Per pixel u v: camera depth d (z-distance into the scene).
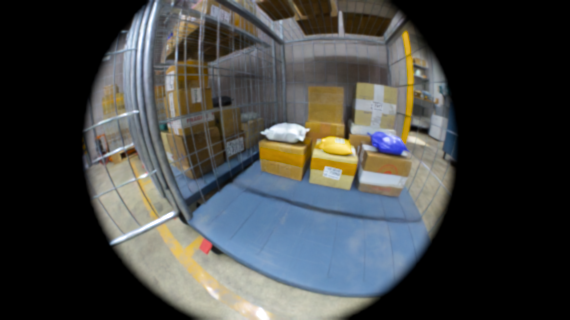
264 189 0.438
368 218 0.262
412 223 0.183
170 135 0.477
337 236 0.237
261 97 1.026
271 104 1.007
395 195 0.301
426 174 0.569
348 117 0.765
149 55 0.147
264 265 0.192
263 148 0.507
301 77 0.826
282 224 0.296
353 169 0.363
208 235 0.254
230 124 0.642
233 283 0.248
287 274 0.171
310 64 0.762
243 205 0.365
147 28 0.117
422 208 0.339
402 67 0.452
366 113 0.442
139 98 0.170
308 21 0.419
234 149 0.685
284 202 0.374
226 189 0.437
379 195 0.332
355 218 0.276
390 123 0.394
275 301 0.195
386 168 0.303
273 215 0.327
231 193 0.417
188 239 0.382
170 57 0.607
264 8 0.333
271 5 0.314
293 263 0.192
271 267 0.188
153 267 0.210
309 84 0.818
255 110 1.094
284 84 0.809
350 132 0.516
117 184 0.597
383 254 0.152
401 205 0.258
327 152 0.406
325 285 0.135
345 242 0.217
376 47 0.499
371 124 0.445
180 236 0.386
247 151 0.765
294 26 0.693
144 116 0.188
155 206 0.513
